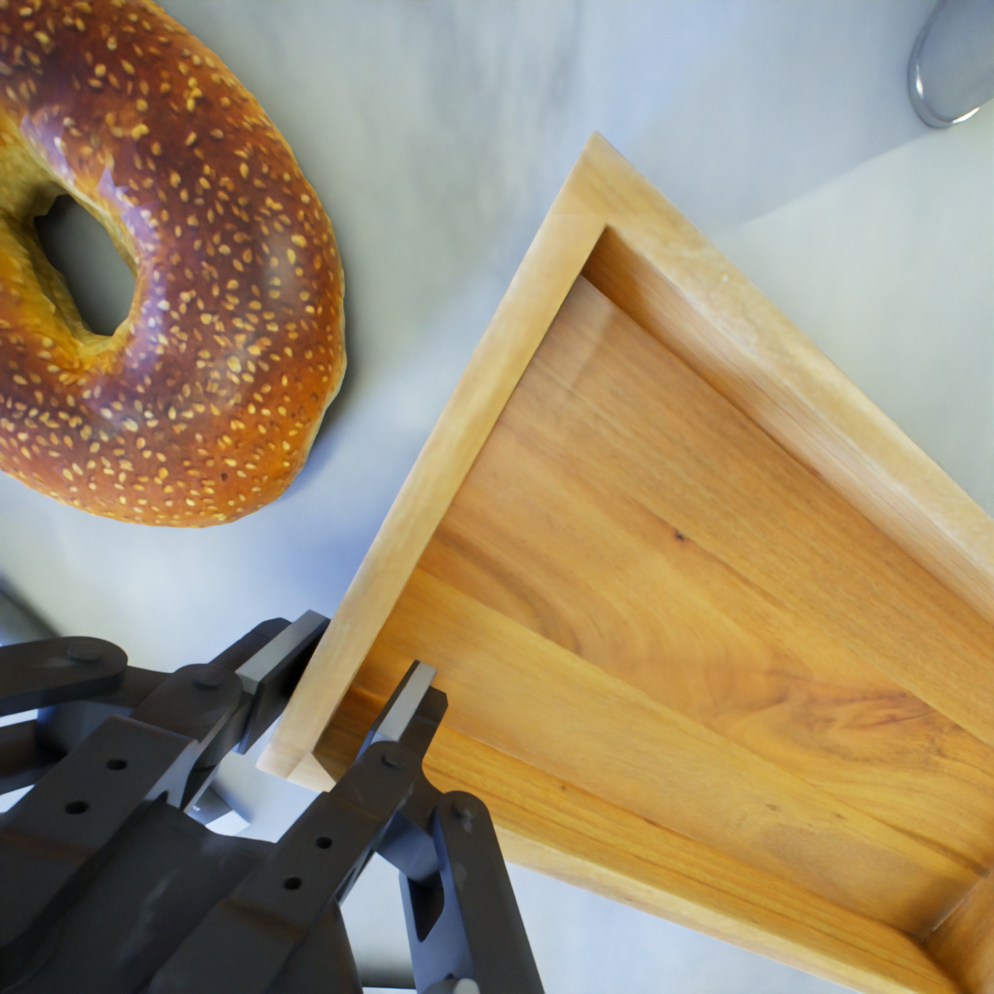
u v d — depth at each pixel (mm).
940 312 179
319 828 98
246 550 168
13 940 66
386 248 146
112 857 84
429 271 150
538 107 141
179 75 111
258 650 137
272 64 129
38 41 105
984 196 168
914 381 186
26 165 117
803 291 169
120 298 140
